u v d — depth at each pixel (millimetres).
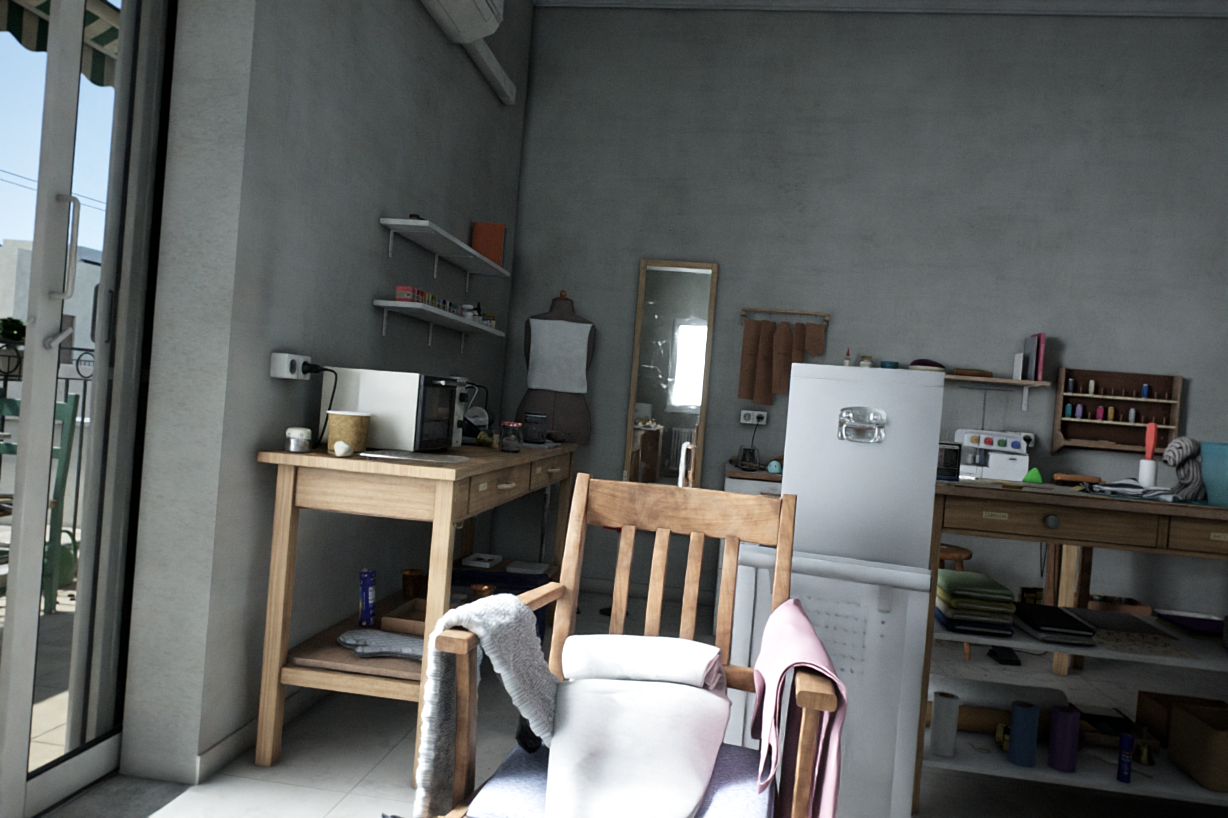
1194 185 3945
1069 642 2114
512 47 4055
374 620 2488
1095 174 4004
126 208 1921
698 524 1423
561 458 3388
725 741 1524
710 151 4253
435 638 1076
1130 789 2063
